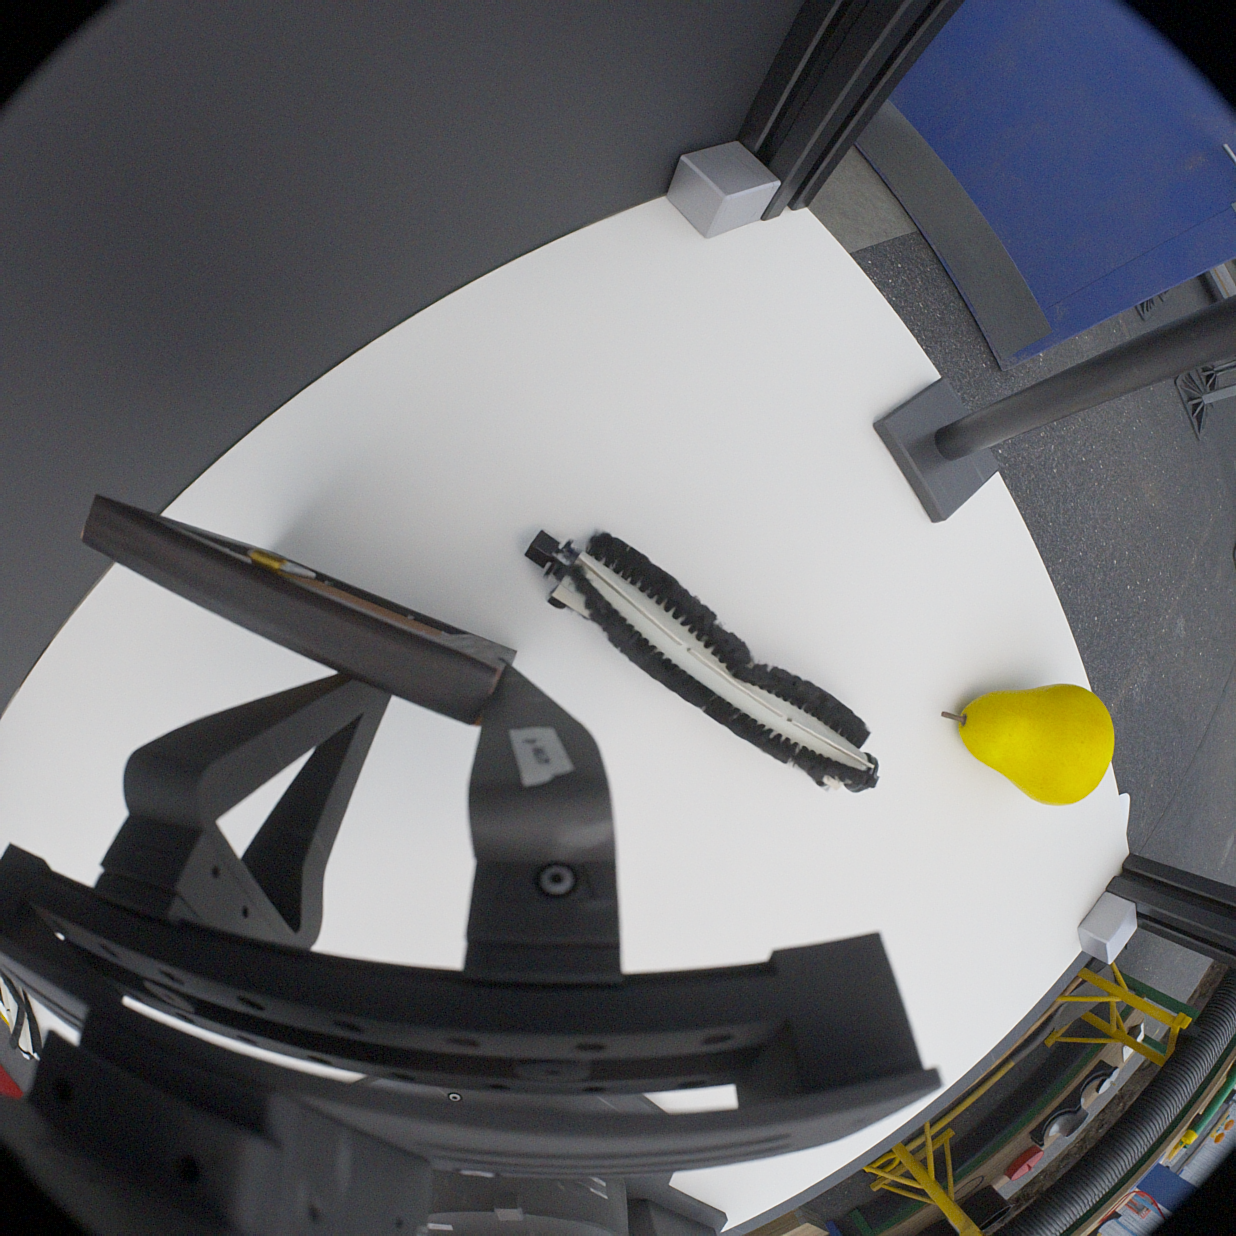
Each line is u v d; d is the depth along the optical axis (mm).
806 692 217
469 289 229
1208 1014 645
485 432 230
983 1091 1239
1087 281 821
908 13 90
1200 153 286
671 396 242
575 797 72
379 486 224
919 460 248
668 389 242
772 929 248
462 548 229
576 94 140
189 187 85
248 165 94
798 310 252
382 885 222
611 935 62
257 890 81
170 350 135
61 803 193
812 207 1179
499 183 173
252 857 98
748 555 246
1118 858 293
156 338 125
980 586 266
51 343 87
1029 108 620
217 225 106
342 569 222
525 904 65
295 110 86
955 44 632
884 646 256
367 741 131
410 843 225
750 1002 54
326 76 81
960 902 266
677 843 241
